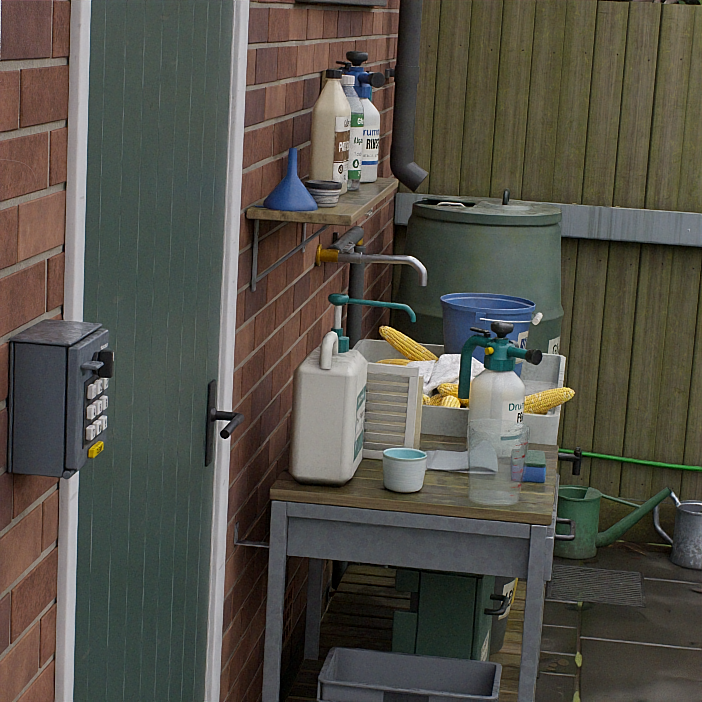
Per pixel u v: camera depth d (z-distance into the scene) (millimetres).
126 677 2622
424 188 5821
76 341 1949
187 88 2705
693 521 5670
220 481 3168
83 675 2377
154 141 2527
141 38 2408
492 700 3435
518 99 5727
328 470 3369
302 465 3374
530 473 3505
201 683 3198
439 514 3325
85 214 2207
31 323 2029
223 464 3168
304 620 4461
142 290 2528
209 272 2977
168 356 2725
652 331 5807
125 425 2494
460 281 5115
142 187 2480
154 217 2563
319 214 3218
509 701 3812
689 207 5717
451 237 5115
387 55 5251
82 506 2303
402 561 3386
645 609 5280
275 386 3733
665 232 5671
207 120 2865
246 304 3329
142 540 2652
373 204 3522
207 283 2968
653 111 5680
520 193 5781
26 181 1962
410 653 3679
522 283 5128
